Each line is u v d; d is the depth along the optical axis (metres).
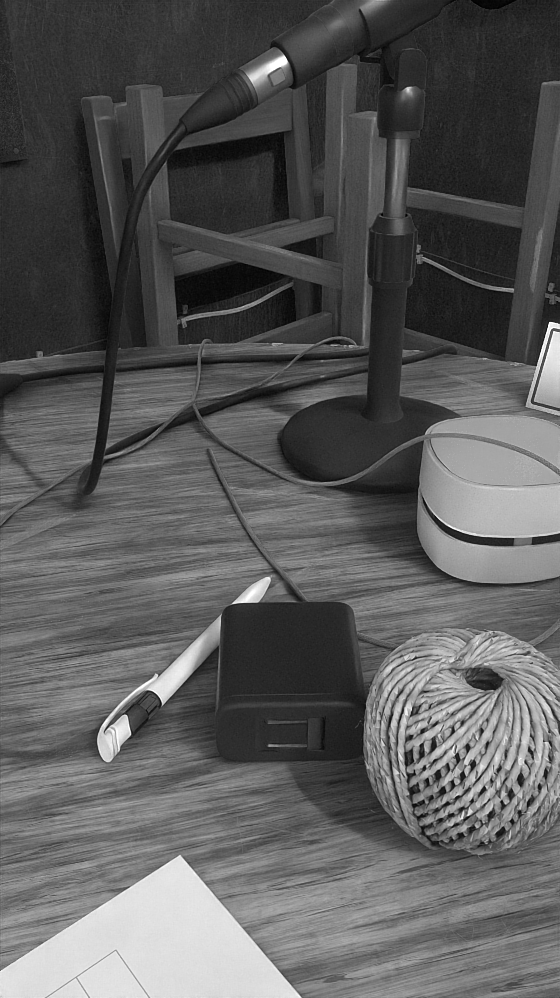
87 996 0.281
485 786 0.298
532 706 0.306
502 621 0.442
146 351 0.754
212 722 0.384
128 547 0.500
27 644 0.429
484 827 0.305
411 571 0.479
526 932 0.300
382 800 0.326
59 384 0.695
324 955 0.293
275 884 0.316
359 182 0.921
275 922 0.304
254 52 1.402
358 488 0.544
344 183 1.419
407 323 1.888
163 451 0.599
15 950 0.295
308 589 0.466
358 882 0.317
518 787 0.299
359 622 0.442
